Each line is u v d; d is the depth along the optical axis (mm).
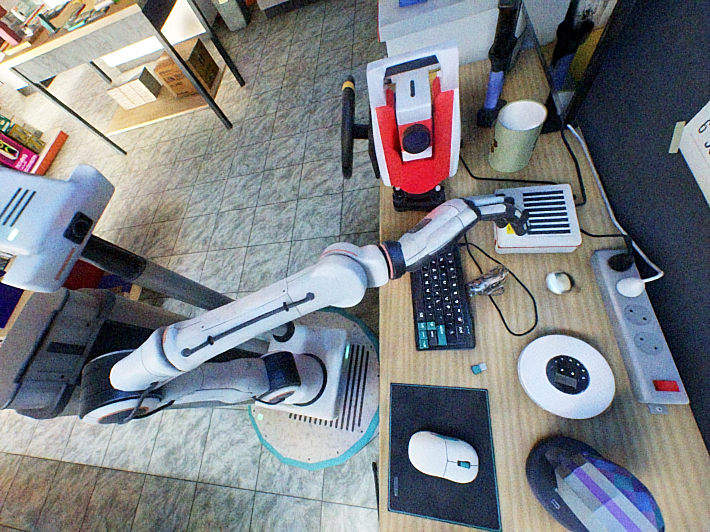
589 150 650
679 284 442
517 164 656
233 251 1850
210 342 380
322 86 2298
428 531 462
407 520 475
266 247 1784
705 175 386
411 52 417
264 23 3052
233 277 1763
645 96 482
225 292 1733
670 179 445
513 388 507
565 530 419
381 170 600
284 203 1893
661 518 309
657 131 463
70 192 343
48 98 2220
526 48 825
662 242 468
